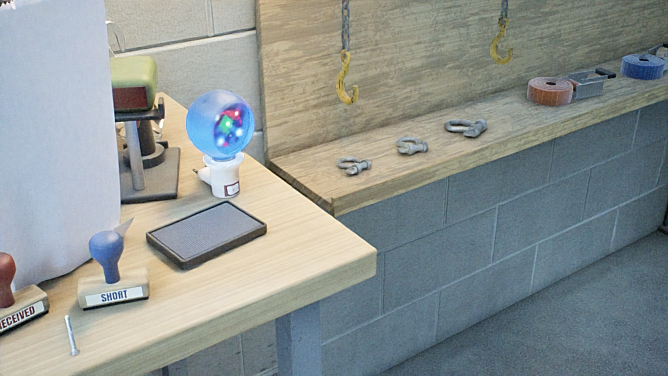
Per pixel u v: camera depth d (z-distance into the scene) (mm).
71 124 655
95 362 597
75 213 689
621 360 1968
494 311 2137
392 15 1426
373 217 1656
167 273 712
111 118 701
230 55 1268
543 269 2211
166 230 766
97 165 699
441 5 1495
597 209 2264
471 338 2048
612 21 1879
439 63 1558
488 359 1969
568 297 2223
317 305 788
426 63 1535
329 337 1731
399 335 1897
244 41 1274
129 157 832
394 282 1797
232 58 1273
